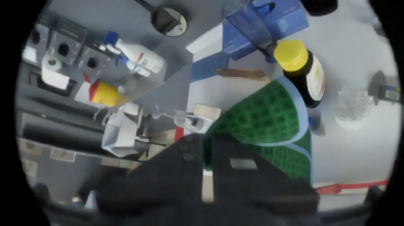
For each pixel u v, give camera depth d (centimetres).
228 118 12.8
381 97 24.9
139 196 5.1
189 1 52.6
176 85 107.6
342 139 28.8
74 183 223.4
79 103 155.4
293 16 38.0
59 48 71.5
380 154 23.7
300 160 19.5
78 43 62.8
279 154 17.0
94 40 67.1
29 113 127.0
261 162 8.8
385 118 24.5
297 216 5.1
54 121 143.5
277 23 40.4
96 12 57.2
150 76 76.2
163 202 5.0
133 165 272.6
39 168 193.2
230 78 52.4
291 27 41.0
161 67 69.0
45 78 83.4
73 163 228.4
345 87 25.2
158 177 6.2
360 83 29.1
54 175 206.3
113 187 5.5
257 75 41.8
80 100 145.0
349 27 32.9
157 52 77.1
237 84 51.4
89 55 70.4
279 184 5.8
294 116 12.4
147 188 5.5
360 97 23.1
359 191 82.2
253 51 50.5
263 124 12.6
